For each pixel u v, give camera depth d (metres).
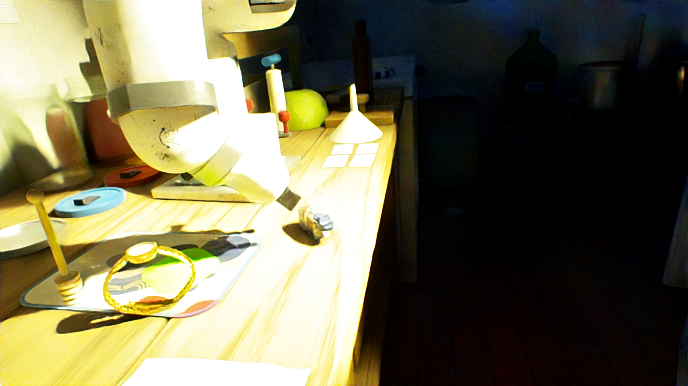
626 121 2.409
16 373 0.325
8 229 0.558
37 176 0.792
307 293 0.386
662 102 2.436
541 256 1.989
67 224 0.559
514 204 2.523
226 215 0.563
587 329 1.532
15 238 0.532
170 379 0.303
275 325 0.349
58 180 0.768
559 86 2.759
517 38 2.692
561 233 2.168
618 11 2.550
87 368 0.323
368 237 0.486
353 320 0.379
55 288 0.428
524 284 1.803
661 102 2.441
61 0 0.850
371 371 1.139
